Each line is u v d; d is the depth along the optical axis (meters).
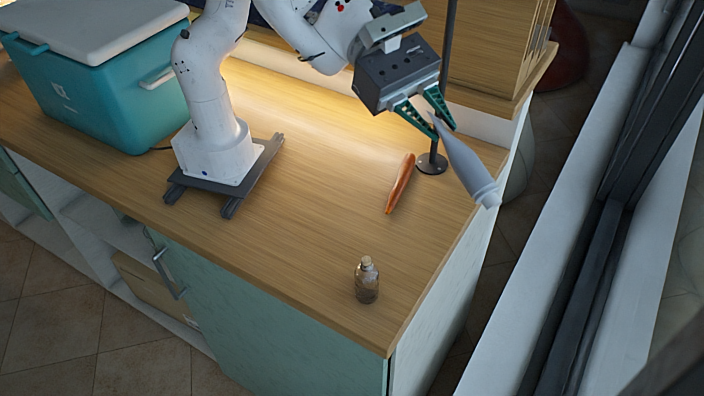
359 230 0.905
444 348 1.431
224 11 0.850
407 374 0.997
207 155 0.921
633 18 3.288
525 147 2.105
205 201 0.968
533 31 0.839
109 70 0.923
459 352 1.691
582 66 2.794
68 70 0.955
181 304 1.529
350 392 0.996
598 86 2.790
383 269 0.842
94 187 1.004
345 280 0.828
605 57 3.004
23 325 1.811
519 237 2.038
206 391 1.619
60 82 1.012
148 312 1.710
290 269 0.847
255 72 1.296
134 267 1.549
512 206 2.161
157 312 1.709
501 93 0.921
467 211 0.931
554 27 2.845
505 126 1.023
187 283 1.120
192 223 0.928
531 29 0.818
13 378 1.669
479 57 0.897
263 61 1.302
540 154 2.397
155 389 1.629
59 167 1.050
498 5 0.817
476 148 1.058
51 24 0.968
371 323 0.770
